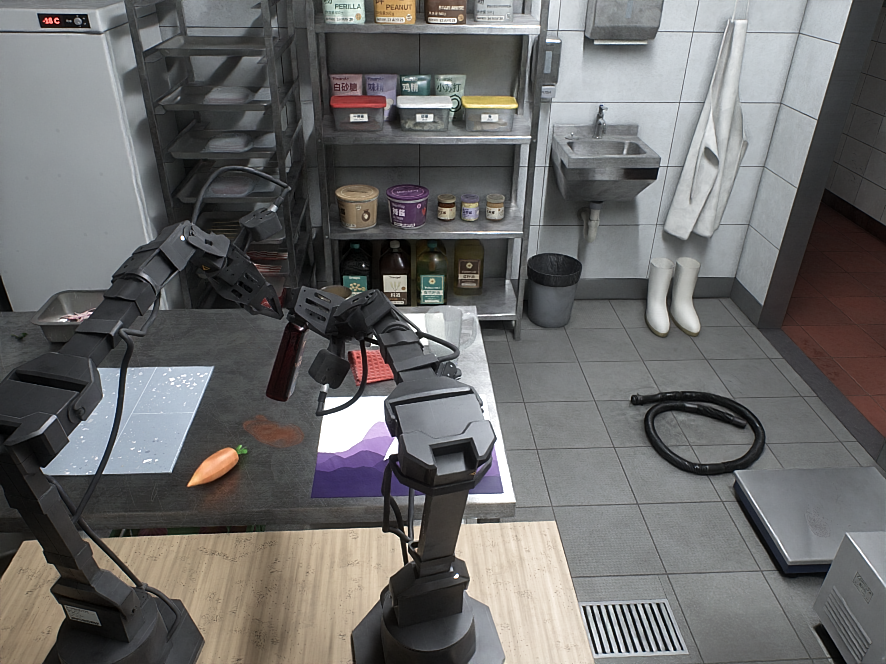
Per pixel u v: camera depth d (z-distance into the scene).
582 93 3.127
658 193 3.396
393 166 3.252
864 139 4.581
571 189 3.056
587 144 3.145
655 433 2.654
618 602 2.033
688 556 2.186
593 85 3.111
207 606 1.031
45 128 2.440
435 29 2.577
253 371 1.531
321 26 2.550
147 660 0.898
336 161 3.224
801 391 2.977
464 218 3.104
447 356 0.841
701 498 2.409
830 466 2.564
